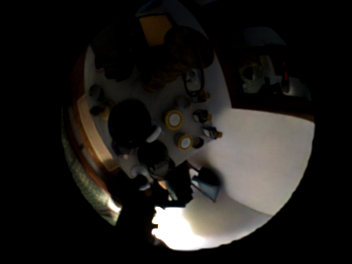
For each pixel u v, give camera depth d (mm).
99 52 51
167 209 891
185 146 389
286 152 202
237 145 454
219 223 526
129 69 185
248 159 417
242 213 527
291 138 174
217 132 398
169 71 150
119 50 74
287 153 197
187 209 851
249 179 455
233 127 430
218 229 439
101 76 212
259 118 291
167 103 376
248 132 363
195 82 429
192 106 439
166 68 143
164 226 496
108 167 893
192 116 447
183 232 494
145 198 114
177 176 815
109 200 519
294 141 160
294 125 154
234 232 287
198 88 442
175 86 382
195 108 449
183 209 861
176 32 90
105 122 256
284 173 206
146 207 93
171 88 375
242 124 376
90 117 716
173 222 670
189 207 876
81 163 406
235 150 482
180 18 270
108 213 318
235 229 334
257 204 421
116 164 967
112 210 425
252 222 300
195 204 901
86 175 379
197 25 256
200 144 475
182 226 596
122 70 151
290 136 178
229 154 542
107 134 264
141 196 114
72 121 486
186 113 428
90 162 681
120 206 624
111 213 356
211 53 127
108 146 268
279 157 239
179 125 361
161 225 497
